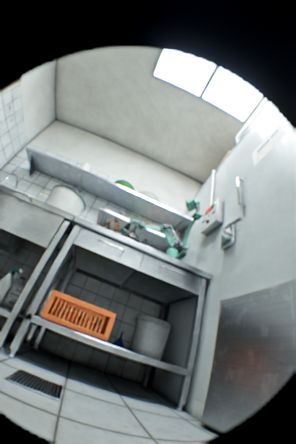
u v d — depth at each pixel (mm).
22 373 657
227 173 1463
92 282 1719
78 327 978
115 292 1737
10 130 1810
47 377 752
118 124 2397
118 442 389
